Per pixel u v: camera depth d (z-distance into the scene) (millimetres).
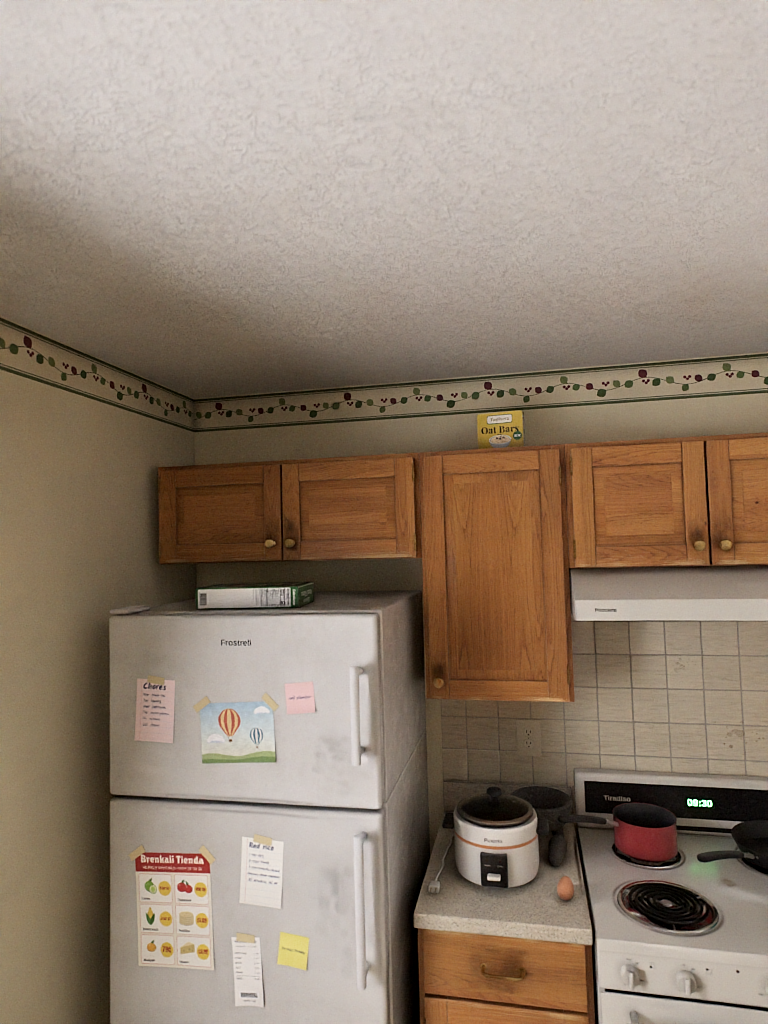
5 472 1590
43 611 1697
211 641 1653
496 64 800
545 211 1159
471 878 1743
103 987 1881
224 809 1628
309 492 2045
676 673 2110
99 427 1948
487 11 721
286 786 1596
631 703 2135
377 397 2363
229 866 1618
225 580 2459
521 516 1906
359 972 1480
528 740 2192
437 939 1647
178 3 700
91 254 1279
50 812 1698
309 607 1747
